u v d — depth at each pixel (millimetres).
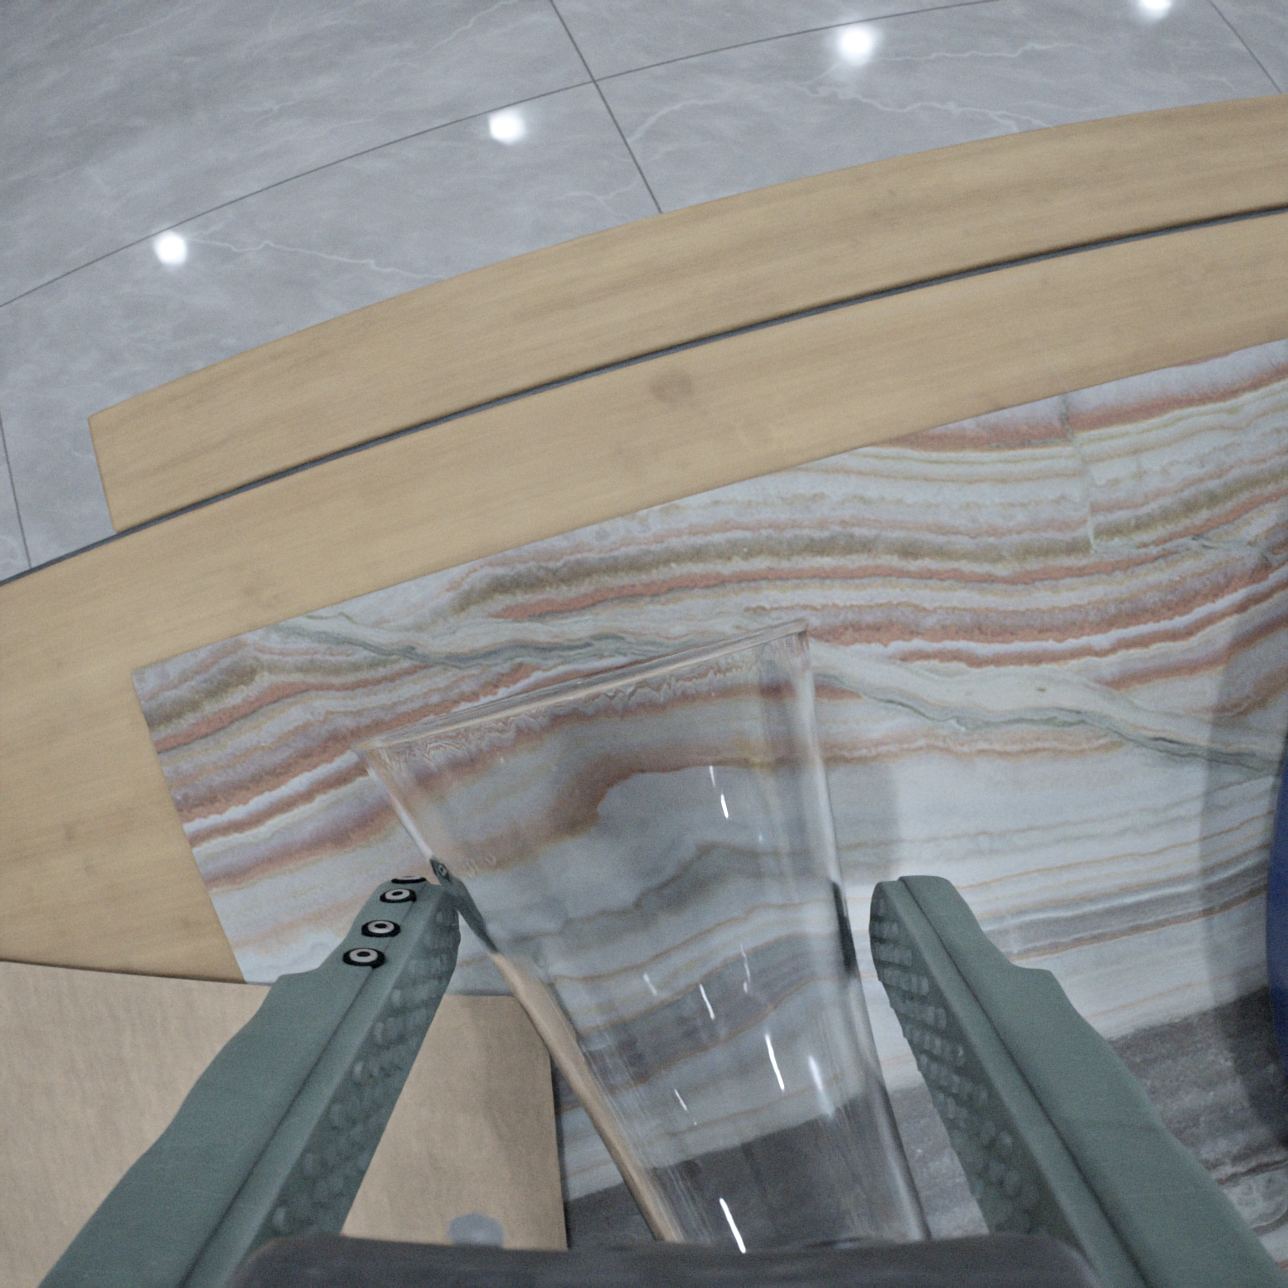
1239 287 167
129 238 1009
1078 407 169
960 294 173
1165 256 169
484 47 978
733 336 178
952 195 482
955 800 168
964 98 922
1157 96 899
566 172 959
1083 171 475
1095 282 171
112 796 185
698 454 177
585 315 498
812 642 172
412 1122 173
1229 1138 158
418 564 181
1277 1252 155
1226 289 168
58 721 187
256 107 1003
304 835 179
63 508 998
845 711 171
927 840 168
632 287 496
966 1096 89
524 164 965
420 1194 173
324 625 181
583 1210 171
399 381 506
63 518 997
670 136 951
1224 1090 159
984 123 918
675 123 951
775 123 940
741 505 174
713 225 494
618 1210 170
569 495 178
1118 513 168
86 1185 181
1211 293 168
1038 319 171
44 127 1037
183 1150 72
